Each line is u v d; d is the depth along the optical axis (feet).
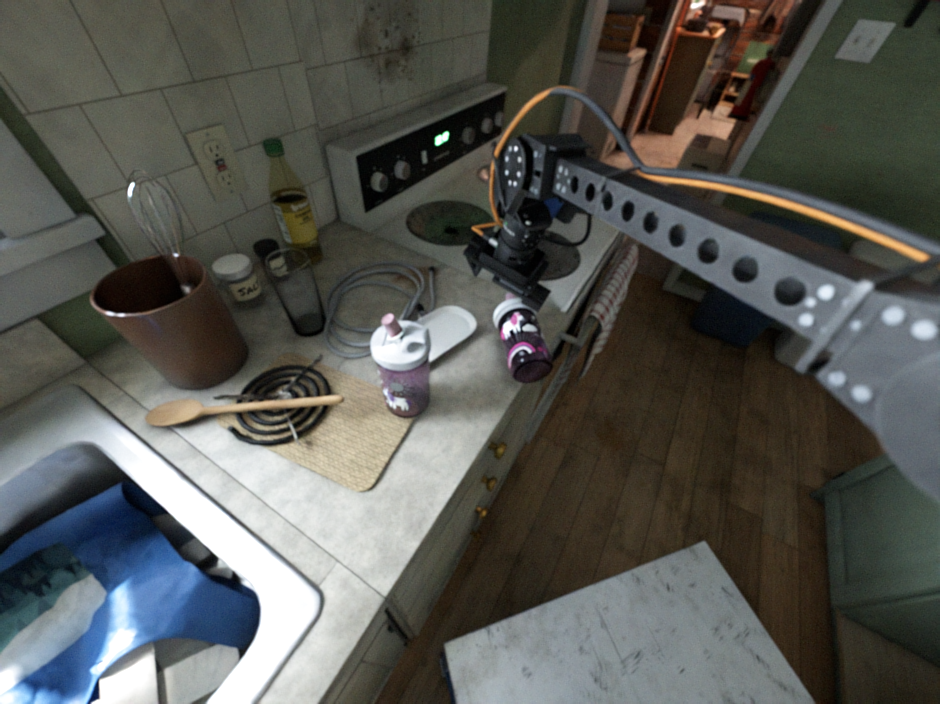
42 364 1.841
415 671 3.511
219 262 2.180
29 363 1.797
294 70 2.319
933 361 0.426
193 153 2.035
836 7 4.434
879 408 0.481
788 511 4.736
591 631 1.643
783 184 5.737
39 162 1.593
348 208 2.997
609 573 4.153
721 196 6.197
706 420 5.600
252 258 2.618
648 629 1.659
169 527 2.084
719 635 1.659
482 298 2.543
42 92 1.506
